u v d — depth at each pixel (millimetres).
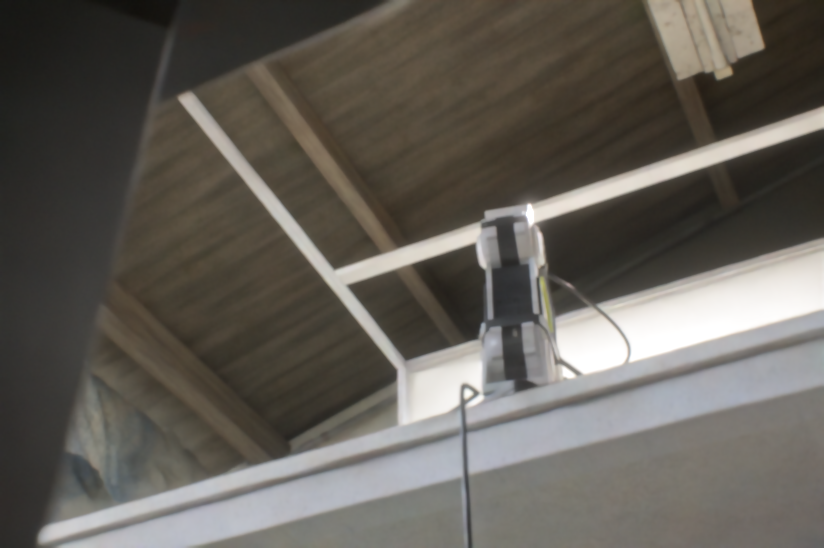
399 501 1052
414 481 1040
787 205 3018
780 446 1078
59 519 2629
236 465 3353
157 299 2829
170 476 2897
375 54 2532
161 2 503
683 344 2273
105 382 2846
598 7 2618
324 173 2618
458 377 2485
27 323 350
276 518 1086
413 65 2582
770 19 2779
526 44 2635
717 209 3122
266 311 2959
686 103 2778
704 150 2088
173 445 2988
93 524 1181
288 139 2625
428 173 2806
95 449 2617
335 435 3245
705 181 3106
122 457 2786
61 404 353
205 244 2755
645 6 2559
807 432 1060
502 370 1210
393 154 2736
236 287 2892
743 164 3097
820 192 2996
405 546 1222
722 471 1112
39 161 382
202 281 2848
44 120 392
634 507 1164
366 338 3138
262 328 3008
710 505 1163
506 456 1012
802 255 2276
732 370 964
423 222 2906
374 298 3038
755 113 2986
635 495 1146
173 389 2908
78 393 362
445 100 2666
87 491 2752
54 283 368
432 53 2575
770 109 2985
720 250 3025
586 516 1177
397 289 3055
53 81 405
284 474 1106
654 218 3133
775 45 2847
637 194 3057
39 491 332
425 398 2489
